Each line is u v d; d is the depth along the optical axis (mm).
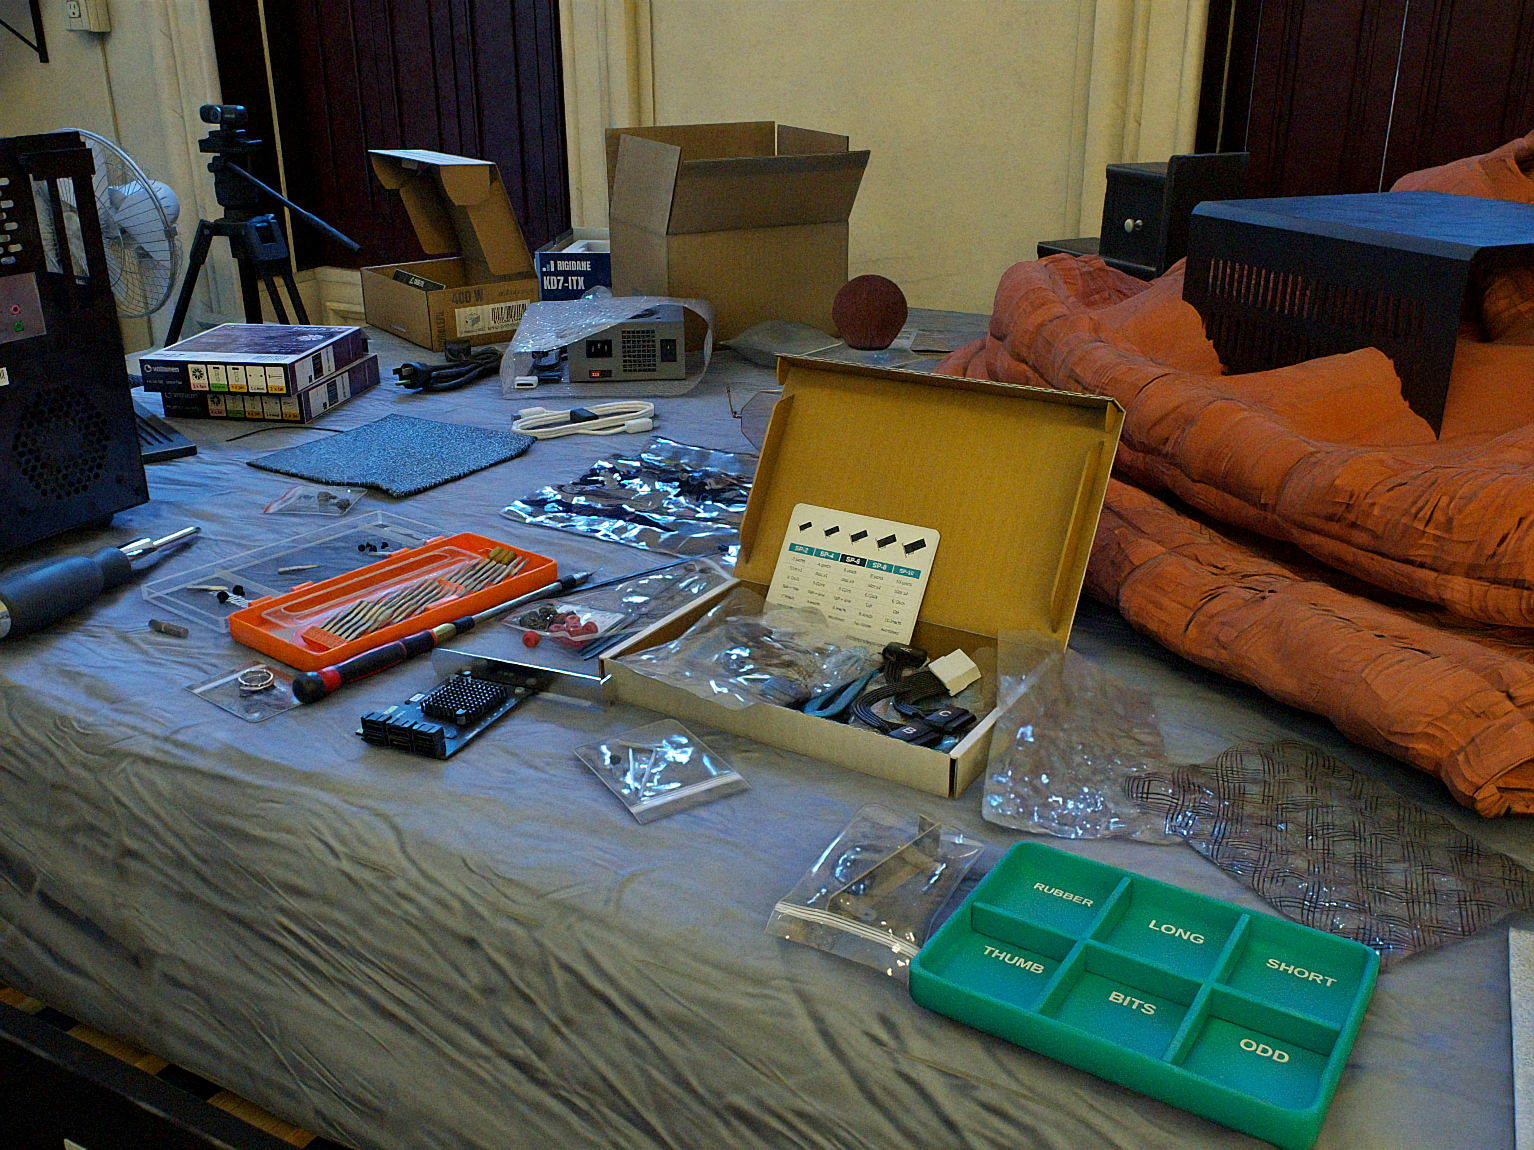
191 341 1439
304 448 1303
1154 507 915
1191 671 863
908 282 2136
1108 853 679
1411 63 1897
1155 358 1059
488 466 1253
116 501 1100
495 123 2653
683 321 1510
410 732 767
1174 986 570
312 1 2770
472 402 1464
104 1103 857
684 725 804
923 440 897
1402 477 744
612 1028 660
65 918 875
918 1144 590
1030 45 1936
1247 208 1005
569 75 2284
